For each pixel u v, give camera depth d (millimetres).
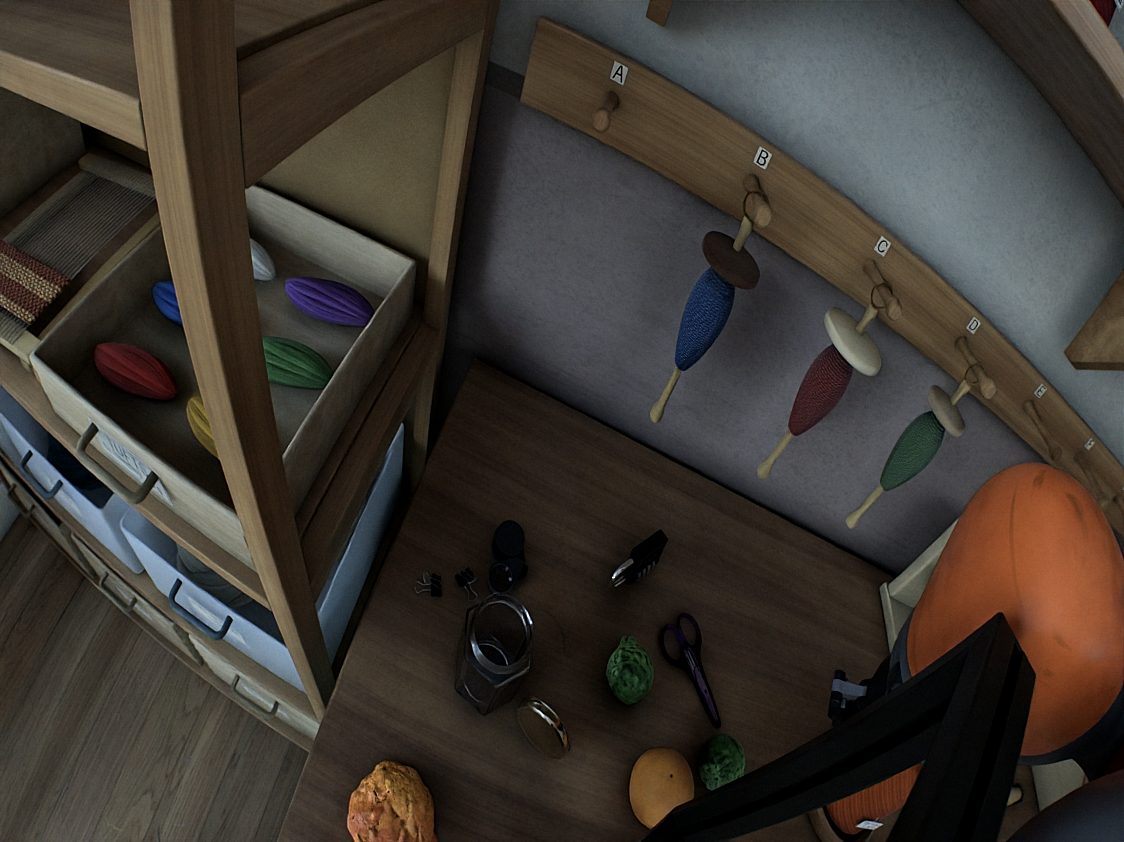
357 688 443
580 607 578
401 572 528
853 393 642
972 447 628
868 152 468
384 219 638
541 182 593
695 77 482
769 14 425
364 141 577
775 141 495
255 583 414
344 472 519
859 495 740
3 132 448
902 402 626
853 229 486
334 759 399
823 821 480
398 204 620
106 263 516
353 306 591
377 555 864
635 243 609
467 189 620
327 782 385
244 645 643
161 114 147
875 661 670
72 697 801
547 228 627
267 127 202
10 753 654
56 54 148
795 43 433
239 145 186
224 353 223
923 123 430
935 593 245
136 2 121
